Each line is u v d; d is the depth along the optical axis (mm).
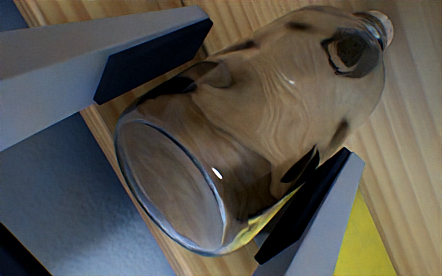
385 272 188
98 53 65
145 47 73
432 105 140
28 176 173
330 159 89
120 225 198
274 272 61
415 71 138
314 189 76
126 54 70
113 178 197
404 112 148
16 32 57
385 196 175
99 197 192
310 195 75
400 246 184
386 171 167
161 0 186
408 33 133
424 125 146
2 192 166
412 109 146
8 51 54
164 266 213
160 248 194
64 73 61
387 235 186
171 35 80
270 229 160
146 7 181
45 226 176
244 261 210
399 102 148
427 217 166
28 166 173
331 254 63
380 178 171
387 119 155
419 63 136
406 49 136
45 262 175
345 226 70
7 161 168
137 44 73
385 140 160
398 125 153
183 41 84
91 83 70
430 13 126
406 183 164
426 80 137
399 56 139
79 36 63
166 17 81
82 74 66
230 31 185
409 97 144
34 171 174
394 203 173
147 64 78
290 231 65
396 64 141
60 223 180
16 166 170
